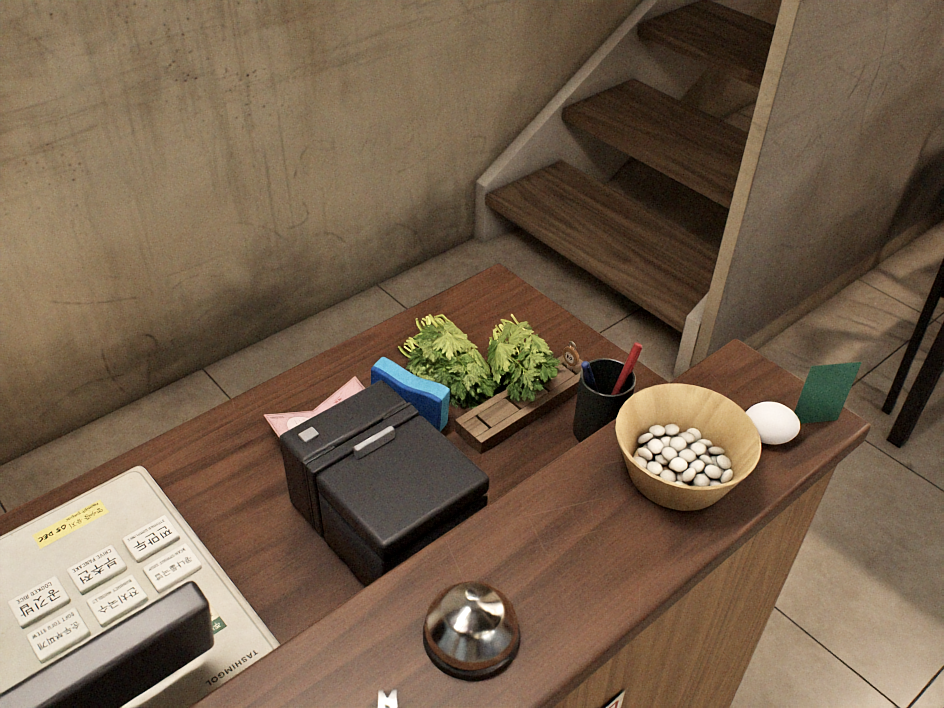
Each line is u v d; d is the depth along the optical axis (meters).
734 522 0.888
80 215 2.066
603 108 2.909
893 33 2.132
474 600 0.745
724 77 3.528
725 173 2.633
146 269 2.259
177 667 0.777
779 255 2.386
